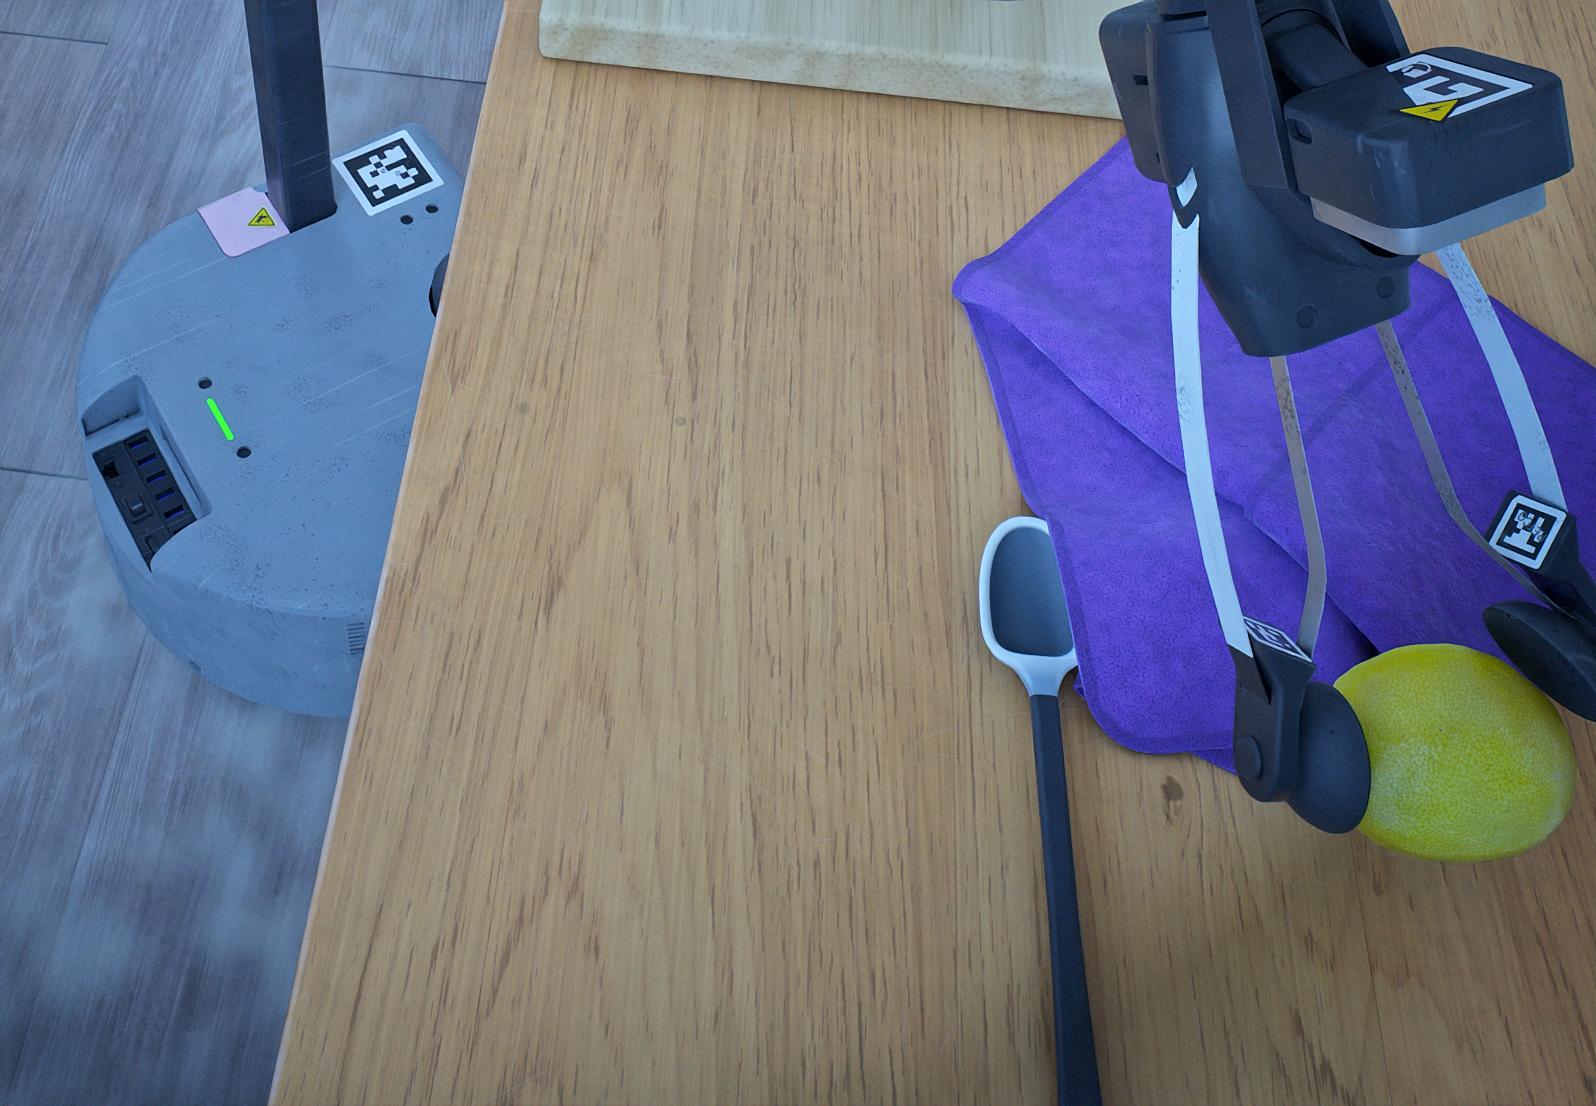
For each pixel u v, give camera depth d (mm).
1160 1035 573
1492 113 462
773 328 752
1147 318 754
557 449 712
